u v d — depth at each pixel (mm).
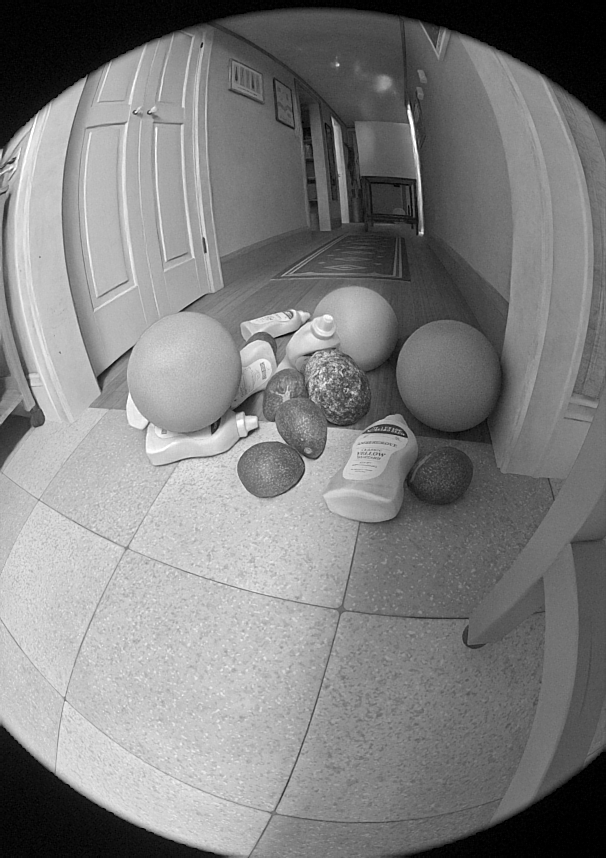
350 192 4574
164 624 314
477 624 249
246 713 233
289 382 550
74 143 291
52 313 525
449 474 370
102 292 762
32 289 433
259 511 447
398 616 317
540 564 161
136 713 205
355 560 380
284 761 183
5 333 466
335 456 519
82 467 537
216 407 445
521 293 353
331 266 1571
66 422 673
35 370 603
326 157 2815
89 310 725
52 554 374
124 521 437
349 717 228
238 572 375
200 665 277
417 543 389
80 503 464
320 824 88
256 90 1000
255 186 1521
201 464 525
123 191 664
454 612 309
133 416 525
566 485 147
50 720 116
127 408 518
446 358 429
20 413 750
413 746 185
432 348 442
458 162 843
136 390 402
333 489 406
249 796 130
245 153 1283
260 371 633
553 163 151
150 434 506
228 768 166
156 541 410
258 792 138
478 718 192
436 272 1484
